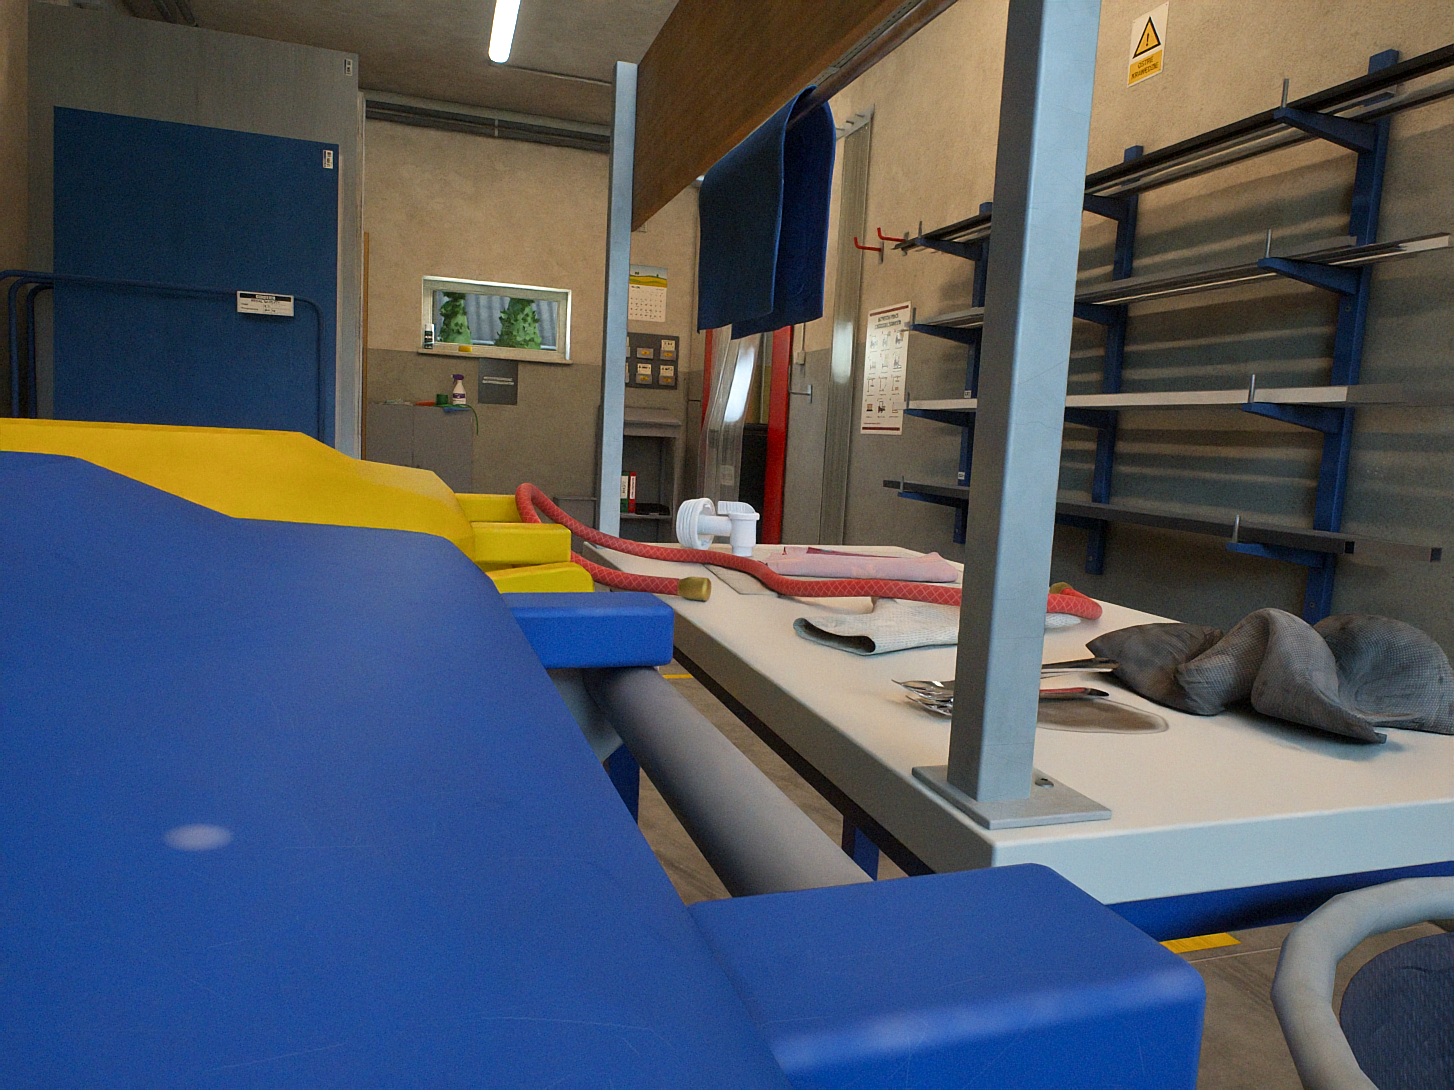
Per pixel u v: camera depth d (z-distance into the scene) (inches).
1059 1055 5.02
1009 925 5.75
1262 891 17.13
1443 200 80.78
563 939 3.77
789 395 221.09
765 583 35.33
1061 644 28.04
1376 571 85.88
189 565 9.41
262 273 152.10
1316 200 92.20
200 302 149.57
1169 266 110.07
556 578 25.01
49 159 154.20
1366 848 16.02
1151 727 19.85
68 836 3.82
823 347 203.09
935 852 15.18
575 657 15.22
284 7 213.43
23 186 161.18
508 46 221.11
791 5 25.40
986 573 14.64
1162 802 15.62
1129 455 115.75
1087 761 17.50
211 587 8.73
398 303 273.15
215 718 5.39
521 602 15.32
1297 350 93.93
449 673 7.50
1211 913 16.81
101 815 4.02
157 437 24.57
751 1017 4.74
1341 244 78.40
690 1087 3.18
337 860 4.03
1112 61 119.68
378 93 265.08
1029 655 14.74
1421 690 20.38
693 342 298.19
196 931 3.37
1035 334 14.09
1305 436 92.93
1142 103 114.60
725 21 30.88
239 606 8.22
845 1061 4.60
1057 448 14.45
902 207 170.95
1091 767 17.18
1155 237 112.23
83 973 3.06
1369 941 77.08
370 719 5.96
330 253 155.06
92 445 23.76
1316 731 20.27
